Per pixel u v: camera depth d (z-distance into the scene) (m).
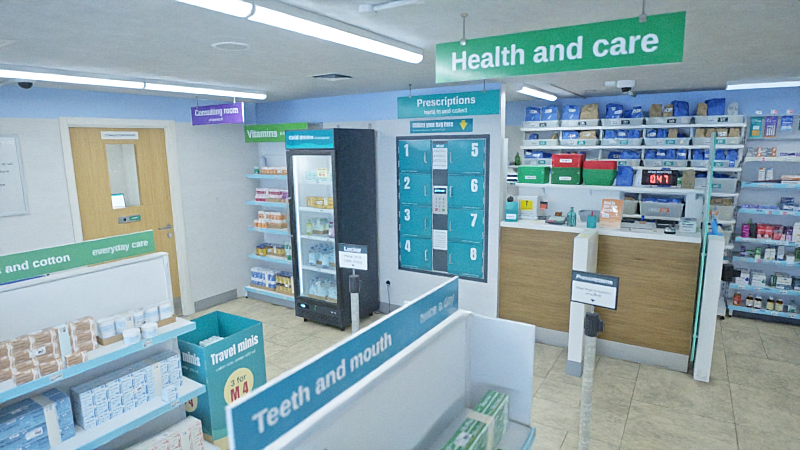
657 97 5.023
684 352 3.572
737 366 3.697
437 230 4.512
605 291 2.255
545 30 1.676
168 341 2.623
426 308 1.375
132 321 2.297
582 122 5.093
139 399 2.327
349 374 1.074
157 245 4.732
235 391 2.810
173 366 2.473
